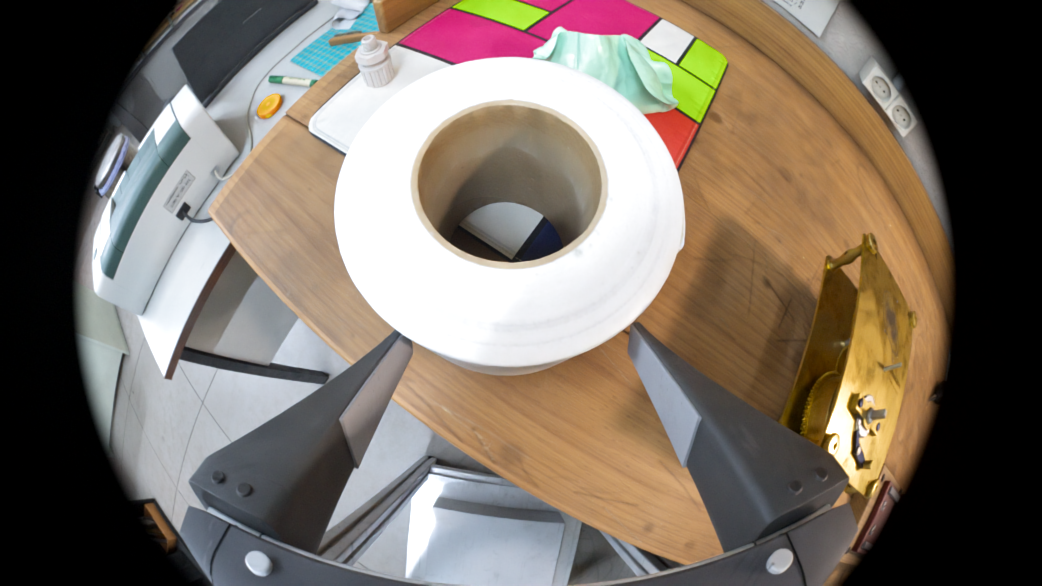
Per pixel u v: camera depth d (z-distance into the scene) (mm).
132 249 302
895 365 126
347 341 238
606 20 338
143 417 928
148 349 1029
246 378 1057
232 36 405
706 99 311
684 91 311
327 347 1108
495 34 319
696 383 106
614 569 946
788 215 282
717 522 69
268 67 517
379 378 123
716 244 268
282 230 257
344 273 250
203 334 478
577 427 230
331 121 284
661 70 262
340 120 284
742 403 91
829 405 151
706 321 252
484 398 233
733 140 300
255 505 52
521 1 341
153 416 944
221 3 286
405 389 232
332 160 274
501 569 736
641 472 222
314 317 240
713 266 263
